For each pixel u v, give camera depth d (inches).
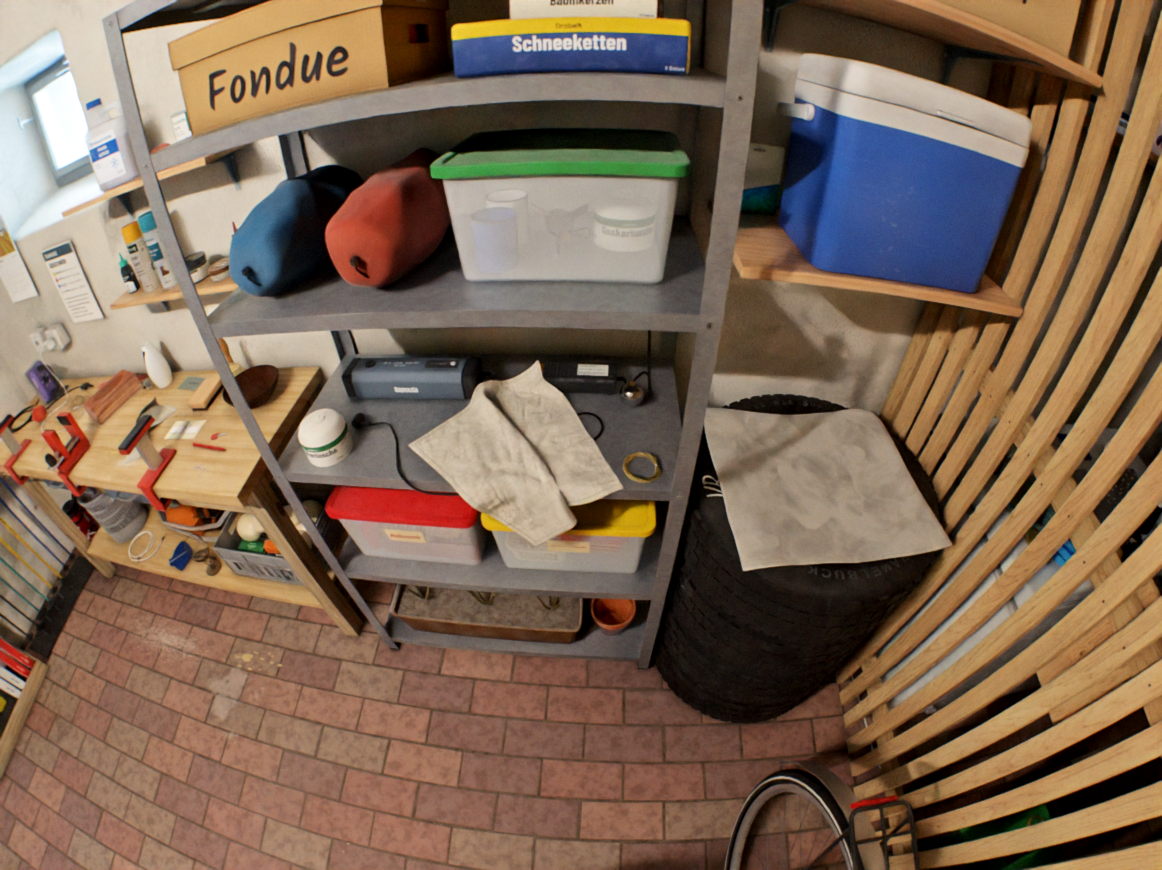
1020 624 28.54
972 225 25.67
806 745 54.61
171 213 39.10
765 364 51.31
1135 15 12.34
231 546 60.97
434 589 61.63
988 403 34.74
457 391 44.68
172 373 53.40
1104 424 22.36
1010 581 30.52
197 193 37.84
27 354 50.97
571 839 47.50
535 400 45.72
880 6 19.67
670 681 59.17
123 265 38.57
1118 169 17.81
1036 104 23.44
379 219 26.31
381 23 18.99
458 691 60.53
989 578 38.31
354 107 19.86
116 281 44.01
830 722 56.53
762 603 37.27
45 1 19.51
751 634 41.48
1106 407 21.84
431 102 19.98
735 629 42.19
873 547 37.20
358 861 43.11
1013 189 23.39
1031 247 27.81
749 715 54.09
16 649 46.99
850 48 29.11
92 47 24.48
